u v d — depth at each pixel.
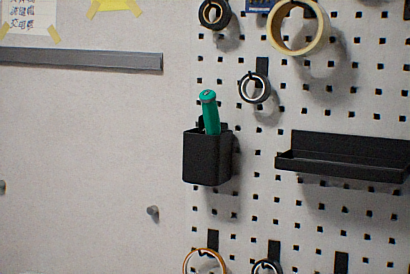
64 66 1.272
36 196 1.346
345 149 1.006
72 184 1.298
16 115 1.346
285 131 1.052
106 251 1.278
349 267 1.028
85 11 1.233
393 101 0.966
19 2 1.306
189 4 1.129
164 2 1.151
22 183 1.360
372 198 0.998
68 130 1.286
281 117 1.052
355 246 1.020
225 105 1.096
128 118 1.216
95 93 1.245
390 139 0.971
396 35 0.953
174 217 1.195
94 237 1.288
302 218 1.056
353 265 1.025
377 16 0.963
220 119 1.104
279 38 0.986
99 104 1.244
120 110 1.223
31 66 1.311
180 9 1.138
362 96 0.987
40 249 1.359
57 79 1.284
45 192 1.334
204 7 1.051
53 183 1.321
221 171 1.053
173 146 1.178
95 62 1.223
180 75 1.154
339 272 1.033
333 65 1.023
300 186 1.051
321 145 1.023
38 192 1.343
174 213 1.194
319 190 1.037
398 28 0.951
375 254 1.006
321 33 0.921
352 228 1.019
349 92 0.996
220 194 1.121
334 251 1.037
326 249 1.043
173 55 1.156
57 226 1.329
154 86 1.182
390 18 0.954
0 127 1.371
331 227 1.035
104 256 1.282
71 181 1.298
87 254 1.301
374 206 0.998
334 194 1.026
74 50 1.253
